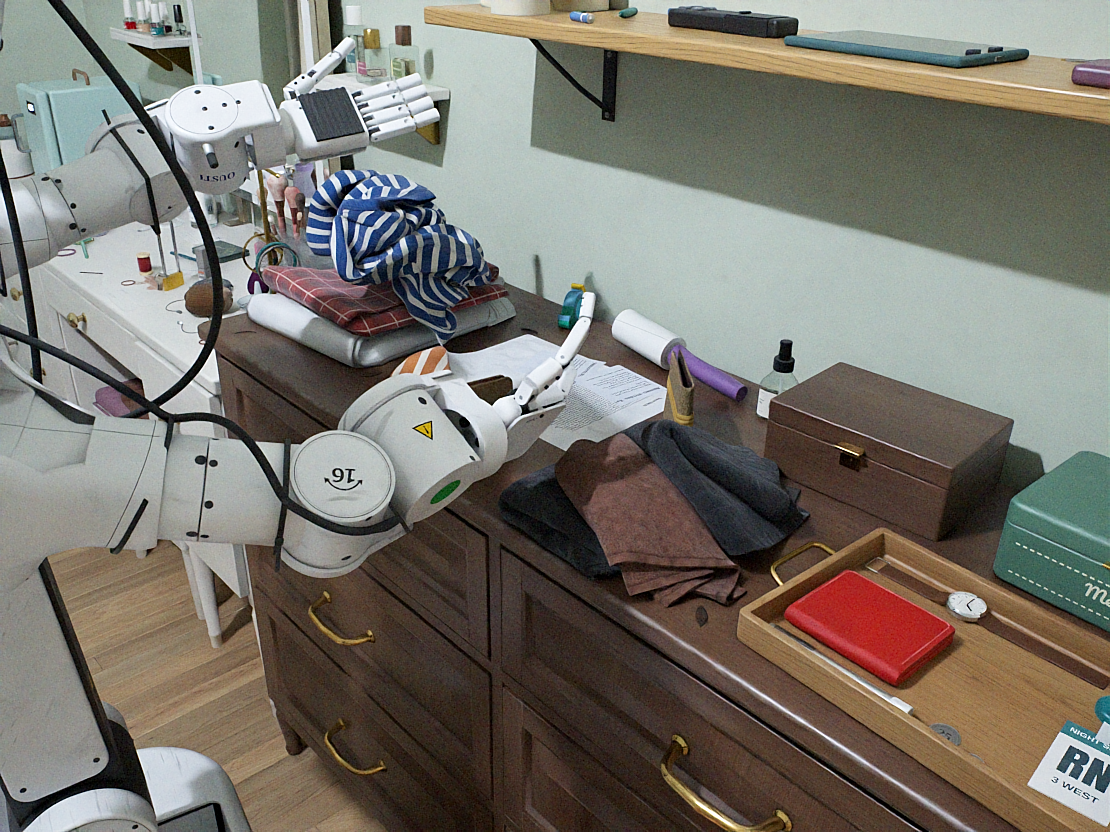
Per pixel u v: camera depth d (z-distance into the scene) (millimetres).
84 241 2137
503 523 994
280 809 1721
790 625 849
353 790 1611
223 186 1110
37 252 982
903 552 928
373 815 1714
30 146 2512
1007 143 1002
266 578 1599
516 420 846
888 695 755
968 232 1060
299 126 1121
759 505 952
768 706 777
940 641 809
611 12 1271
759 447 1147
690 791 848
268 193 2110
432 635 1214
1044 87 765
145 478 654
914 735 714
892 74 852
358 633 1387
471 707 1197
